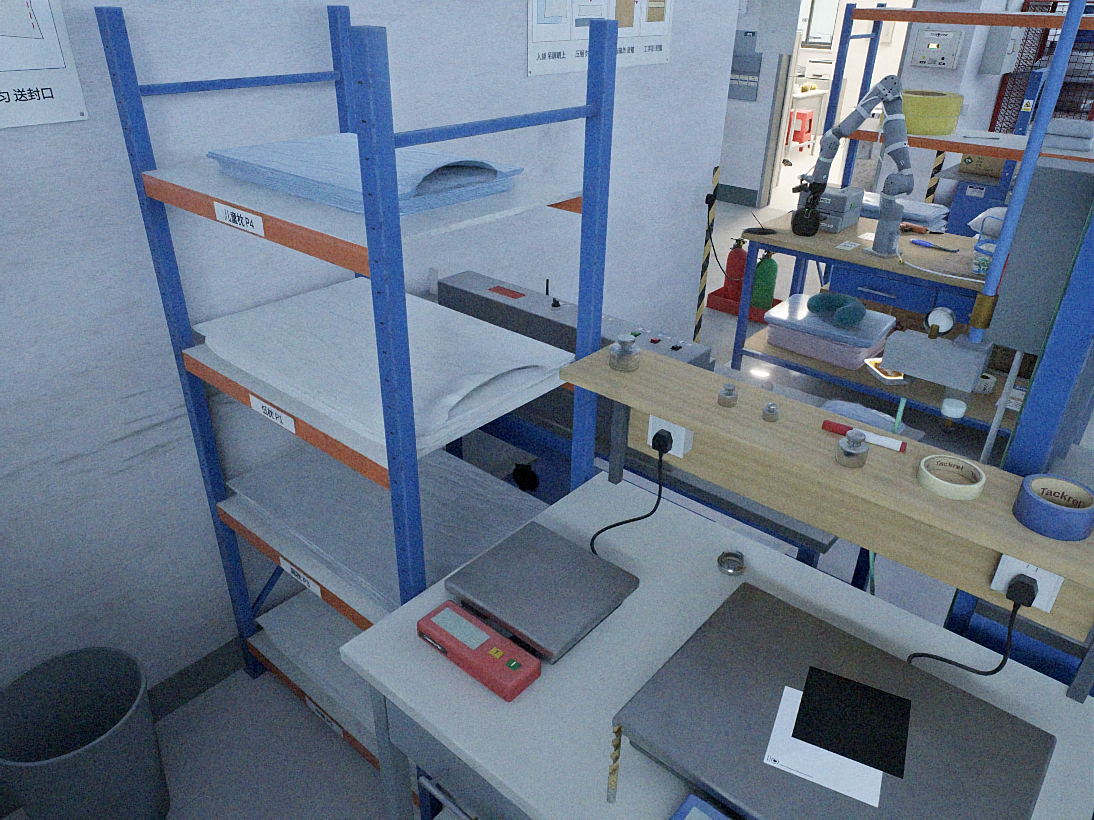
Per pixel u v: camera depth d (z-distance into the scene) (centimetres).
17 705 175.0
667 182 323.0
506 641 128.8
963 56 580.7
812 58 1121.8
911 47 600.8
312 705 204.9
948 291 324.9
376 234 115.2
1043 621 127.1
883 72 1071.8
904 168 332.0
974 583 132.5
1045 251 183.7
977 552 130.2
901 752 108.4
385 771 147.8
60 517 176.5
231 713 217.7
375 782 199.8
